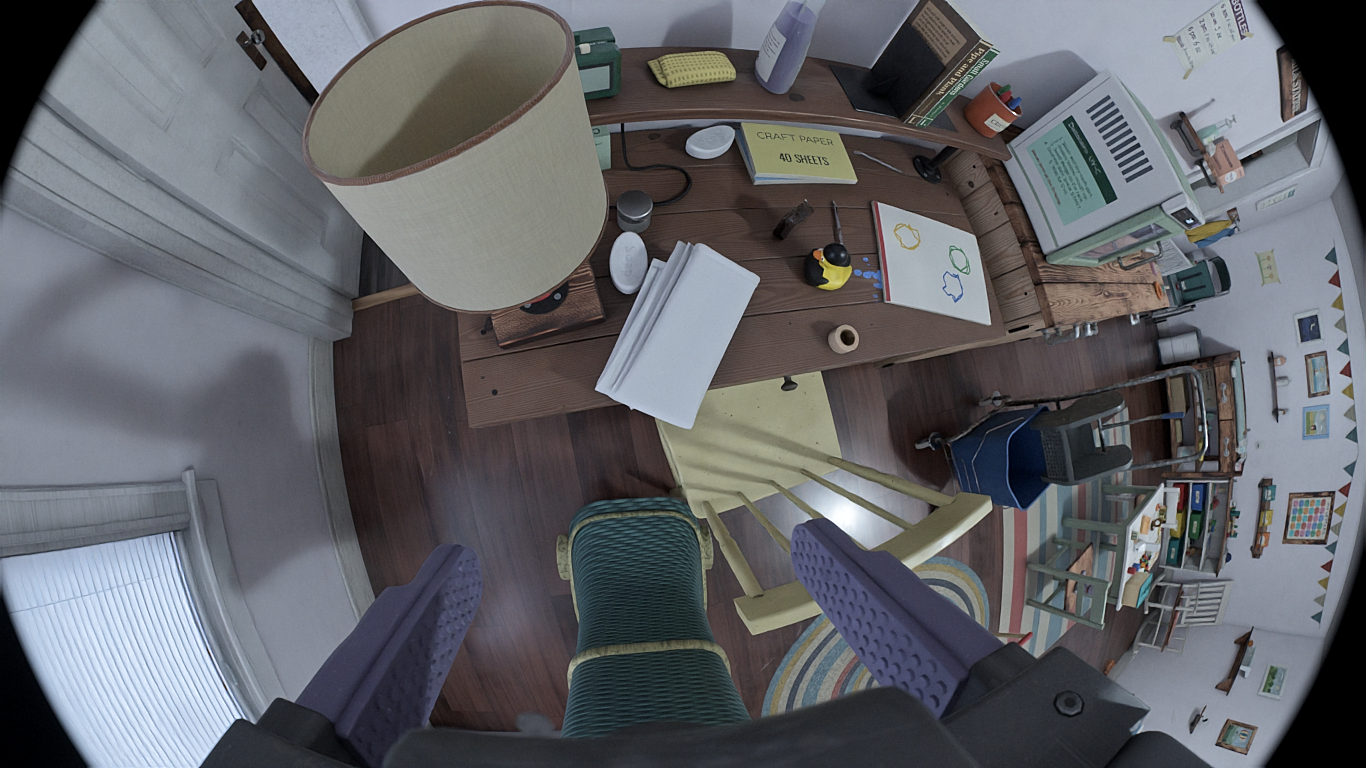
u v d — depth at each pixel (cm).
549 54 19.7
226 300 60.2
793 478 85.5
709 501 82.7
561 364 53.2
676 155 59.2
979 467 113.0
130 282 26.7
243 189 53.8
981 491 115.1
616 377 49.1
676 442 83.2
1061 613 115.1
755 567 126.3
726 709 40.5
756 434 85.5
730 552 58.8
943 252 63.4
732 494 83.4
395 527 112.0
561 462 122.6
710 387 56.3
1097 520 154.6
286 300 80.3
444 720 103.1
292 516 80.2
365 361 116.8
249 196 56.1
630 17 36.0
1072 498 151.4
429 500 115.1
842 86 43.3
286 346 89.6
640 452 126.1
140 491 27.5
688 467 82.9
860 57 45.0
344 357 115.6
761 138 59.1
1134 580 95.4
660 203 57.1
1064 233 51.7
